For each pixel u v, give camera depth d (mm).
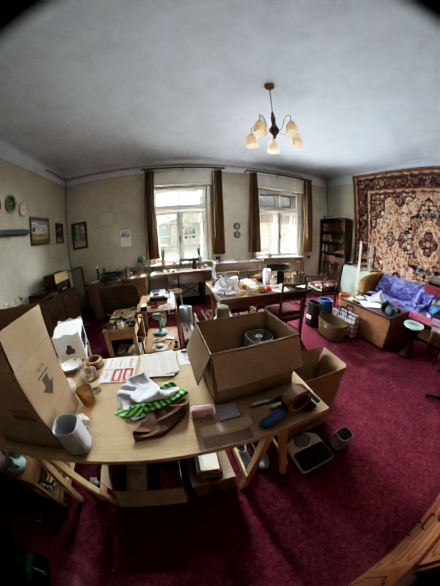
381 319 2174
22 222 1728
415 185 2284
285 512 688
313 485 834
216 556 436
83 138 1792
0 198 1157
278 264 4655
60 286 2500
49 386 493
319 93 1269
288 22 395
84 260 3527
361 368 1919
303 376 1397
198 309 3954
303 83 1157
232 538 552
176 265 4176
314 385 1057
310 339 2672
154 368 977
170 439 584
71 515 463
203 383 891
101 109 1313
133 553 373
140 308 2063
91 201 3215
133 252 3832
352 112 1453
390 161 2474
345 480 803
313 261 5218
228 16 388
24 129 930
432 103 595
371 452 943
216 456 868
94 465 904
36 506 379
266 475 967
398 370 1733
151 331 2607
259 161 3809
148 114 1708
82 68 584
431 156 1608
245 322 1043
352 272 4035
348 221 4085
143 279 3467
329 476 869
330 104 1425
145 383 858
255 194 3993
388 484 644
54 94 717
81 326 1708
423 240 2460
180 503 768
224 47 743
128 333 1962
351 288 4127
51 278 2282
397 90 733
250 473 813
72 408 603
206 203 4006
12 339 353
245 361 719
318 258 5242
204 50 769
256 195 3963
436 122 827
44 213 2294
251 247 4307
